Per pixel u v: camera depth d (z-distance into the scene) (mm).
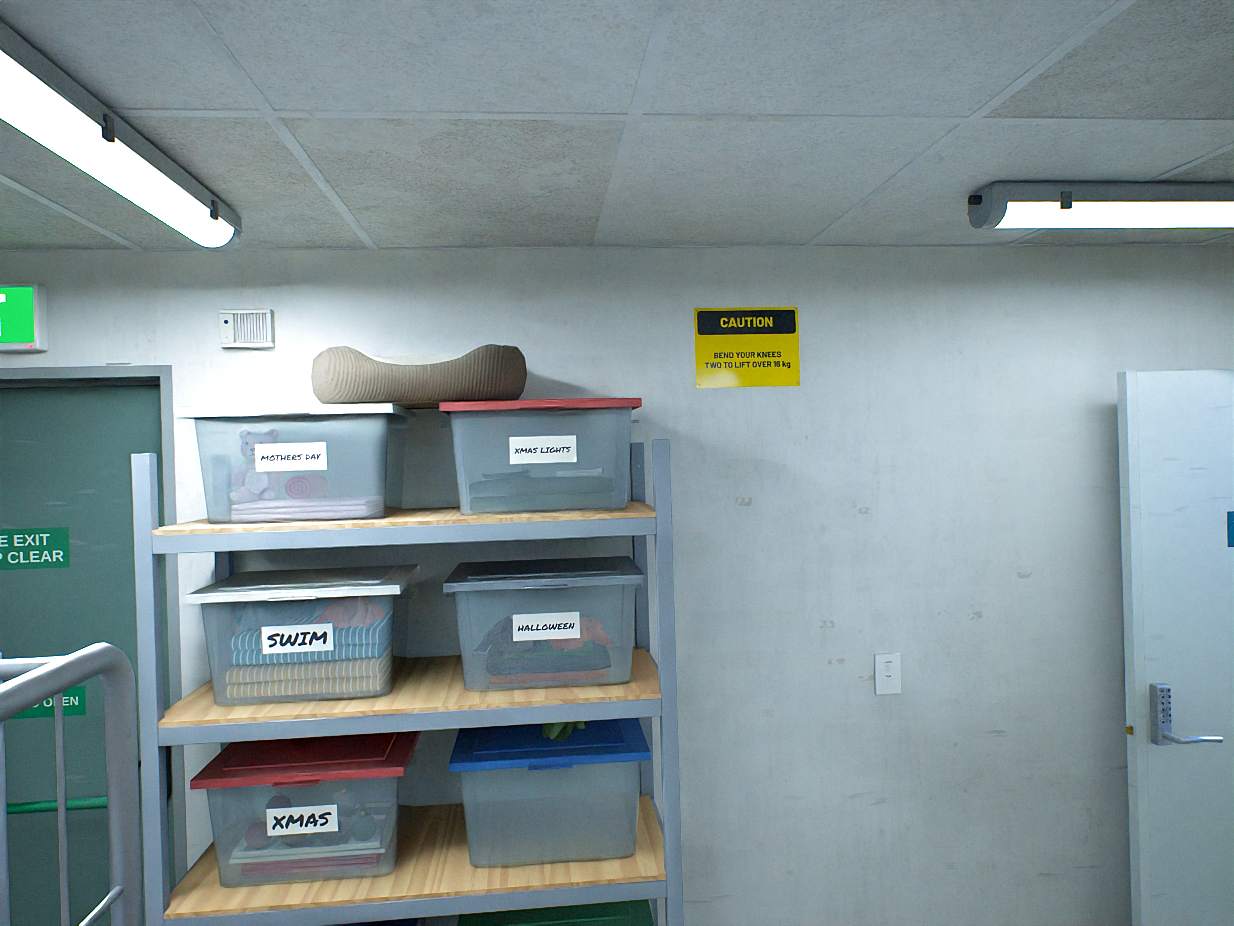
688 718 2343
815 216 2073
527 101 1352
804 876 2375
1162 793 2316
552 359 2307
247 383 2229
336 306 2251
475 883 1833
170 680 2208
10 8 1036
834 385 2384
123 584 2300
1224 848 2334
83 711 2289
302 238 2136
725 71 1266
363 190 1772
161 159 1484
